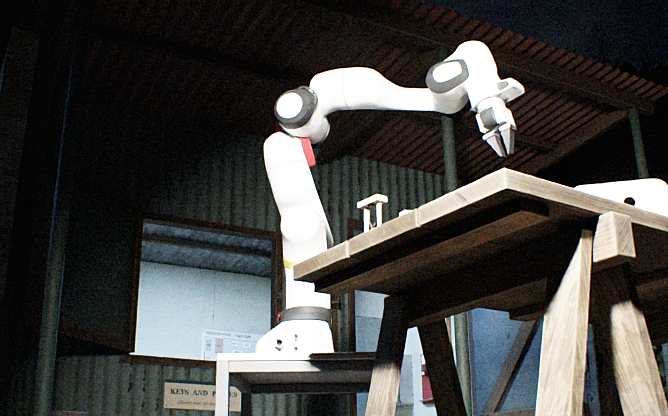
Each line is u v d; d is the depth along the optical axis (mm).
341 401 4672
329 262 1403
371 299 7039
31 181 4166
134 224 4322
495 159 5474
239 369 1670
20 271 3998
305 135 2052
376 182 5296
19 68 3781
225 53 4153
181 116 4727
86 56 3011
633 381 1167
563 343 1099
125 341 4057
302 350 1829
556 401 1066
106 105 4557
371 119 4602
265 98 4587
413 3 3840
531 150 5374
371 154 5282
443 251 1256
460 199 1128
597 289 1218
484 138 1893
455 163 3773
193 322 6959
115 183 4396
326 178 5110
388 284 1540
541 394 1098
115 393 4042
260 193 4843
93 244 3960
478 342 5233
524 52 4286
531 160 5505
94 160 4371
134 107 4590
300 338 1839
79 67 2972
